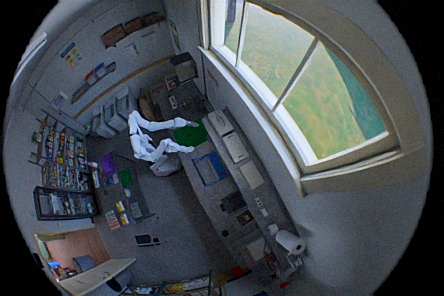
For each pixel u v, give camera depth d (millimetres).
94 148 2650
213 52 909
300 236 812
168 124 1376
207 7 554
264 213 881
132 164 2319
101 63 1516
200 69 1362
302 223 729
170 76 2706
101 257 1672
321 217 505
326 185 411
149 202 2315
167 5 1070
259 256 1129
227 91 1008
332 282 343
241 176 1032
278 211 937
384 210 130
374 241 133
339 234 366
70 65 1010
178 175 2507
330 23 132
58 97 1162
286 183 780
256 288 1250
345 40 130
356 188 258
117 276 1227
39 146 874
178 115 1905
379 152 175
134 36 1532
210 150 1740
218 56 872
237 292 1305
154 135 2769
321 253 533
